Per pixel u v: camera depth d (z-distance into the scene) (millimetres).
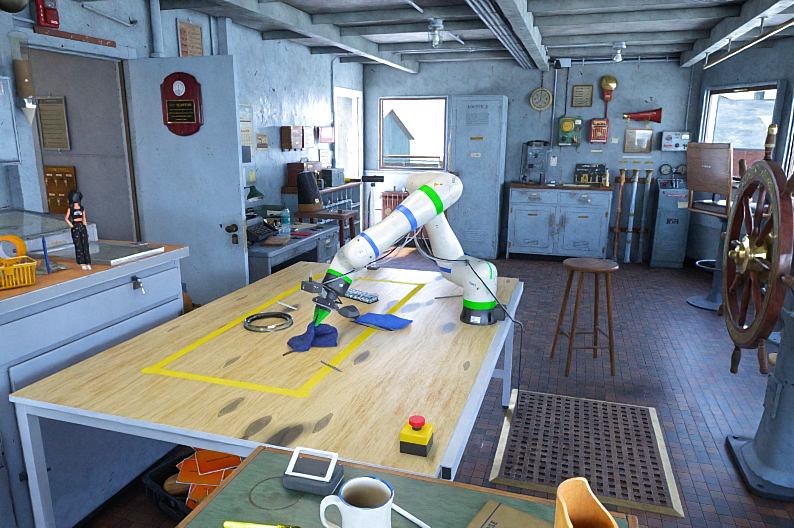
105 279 2154
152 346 2071
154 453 2531
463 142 6758
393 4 3946
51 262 2269
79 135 3917
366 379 1801
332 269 2099
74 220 2108
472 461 2687
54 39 3078
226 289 3710
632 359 3904
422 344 2100
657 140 6567
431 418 1557
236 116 3407
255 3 3576
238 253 3620
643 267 6576
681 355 3977
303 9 4118
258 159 5154
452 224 7025
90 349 2143
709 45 4852
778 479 2469
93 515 2291
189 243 3718
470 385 1761
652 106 6504
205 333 2206
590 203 6549
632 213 6694
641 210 6788
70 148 3957
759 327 2221
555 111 6832
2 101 2651
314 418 1555
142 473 2546
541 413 3127
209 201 3598
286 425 1517
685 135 6360
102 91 3778
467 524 971
